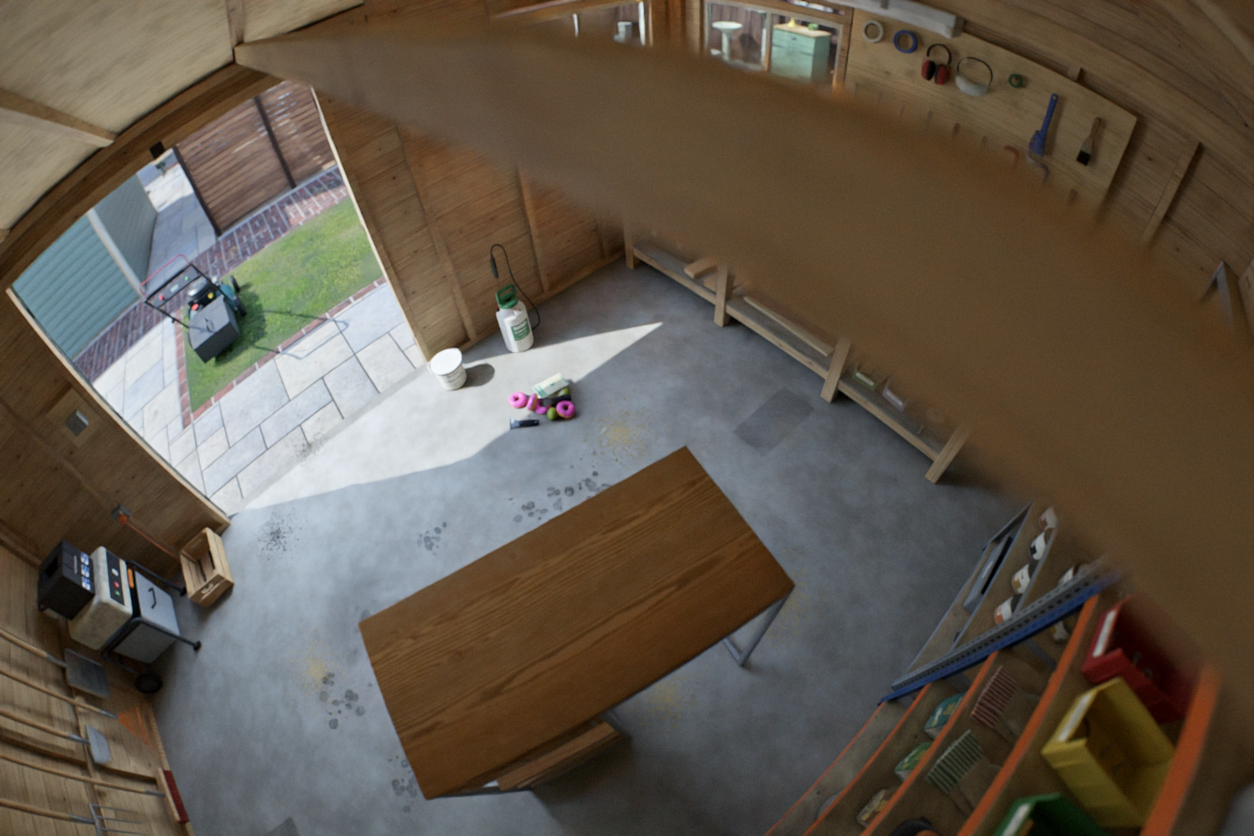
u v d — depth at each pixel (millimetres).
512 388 2960
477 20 216
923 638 2034
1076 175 1477
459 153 2336
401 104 287
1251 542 61
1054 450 104
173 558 2298
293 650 2095
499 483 2604
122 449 1767
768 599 1223
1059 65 1267
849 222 118
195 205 5736
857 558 2281
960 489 2443
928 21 797
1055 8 1109
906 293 117
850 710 1895
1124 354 76
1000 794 599
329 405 2985
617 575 1279
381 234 2322
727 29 6075
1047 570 1221
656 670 1141
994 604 1586
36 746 865
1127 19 898
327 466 2713
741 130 124
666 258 3259
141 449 1829
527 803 1746
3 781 596
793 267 143
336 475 2674
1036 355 96
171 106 1163
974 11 707
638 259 3501
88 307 3754
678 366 2993
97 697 1468
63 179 962
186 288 4182
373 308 3507
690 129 137
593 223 3307
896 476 2514
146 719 1747
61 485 1519
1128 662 577
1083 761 525
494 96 201
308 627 2167
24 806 596
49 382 1293
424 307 2800
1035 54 1318
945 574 2193
